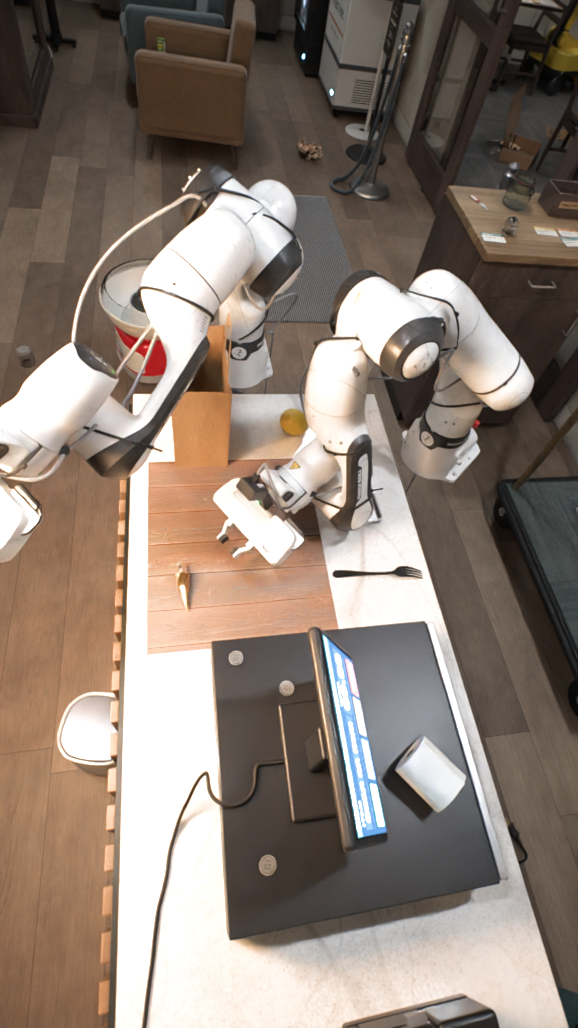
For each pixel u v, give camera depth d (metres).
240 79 3.411
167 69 3.344
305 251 3.440
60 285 2.903
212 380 1.319
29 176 3.448
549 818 1.782
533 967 0.826
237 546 1.156
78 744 1.455
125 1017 0.728
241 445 1.316
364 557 1.191
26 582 1.960
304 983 0.775
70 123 3.917
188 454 1.225
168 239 3.293
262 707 0.879
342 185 4.018
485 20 3.241
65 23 4.953
